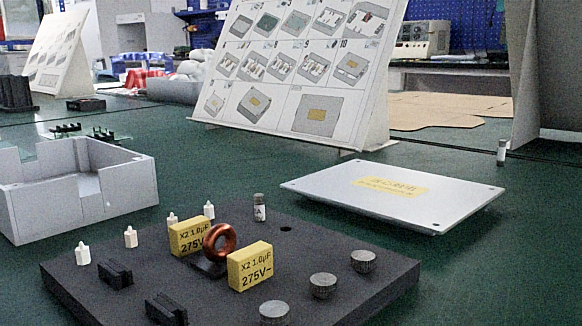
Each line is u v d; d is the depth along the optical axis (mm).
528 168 625
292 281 316
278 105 808
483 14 3208
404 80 3709
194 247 362
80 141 623
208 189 569
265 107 828
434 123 946
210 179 610
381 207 440
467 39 3323
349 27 749
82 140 625
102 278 325
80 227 460
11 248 416
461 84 3472
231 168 660
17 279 361
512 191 535
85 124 1051
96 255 361
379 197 468
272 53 858
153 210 502
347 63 731
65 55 1565
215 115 919
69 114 1208
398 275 320
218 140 848
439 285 337
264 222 419
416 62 2869
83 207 459
